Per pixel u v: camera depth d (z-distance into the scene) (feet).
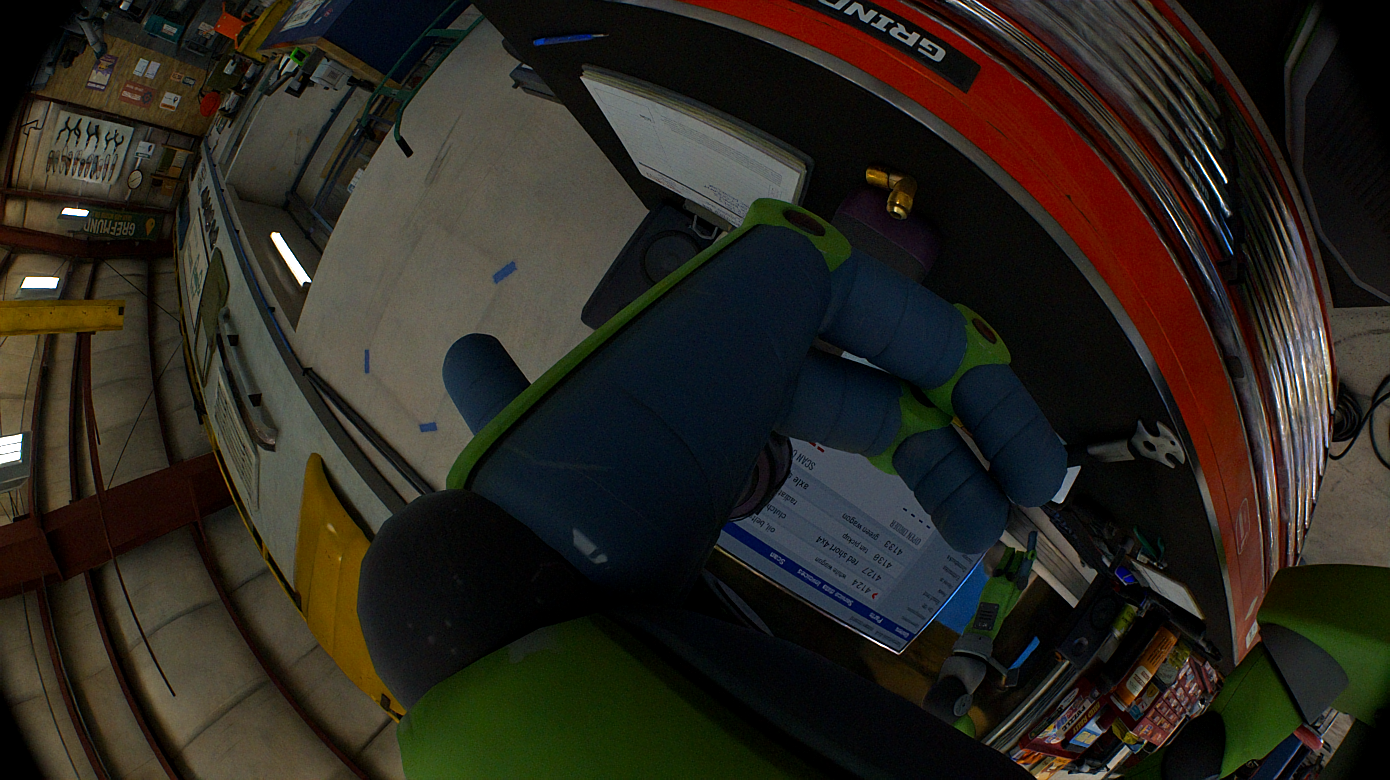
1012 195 0.546
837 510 2.734
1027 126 0.515
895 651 2.785
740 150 1.059
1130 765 5.684
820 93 0.657
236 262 5.171
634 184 2.456
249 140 5.310
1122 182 0.476
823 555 2.774
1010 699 5.860
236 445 5.455
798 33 0.558
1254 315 0.398
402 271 4.430
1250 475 0.430
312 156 8.698
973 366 0.209
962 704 1.306
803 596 2.819
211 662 3.241
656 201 2.615
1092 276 0.534
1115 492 1.160
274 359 4.999
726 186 1.440
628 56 0.850
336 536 4.364
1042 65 0.496
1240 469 0.448
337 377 4.747
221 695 2.870
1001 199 0.579
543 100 3.999
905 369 0.219
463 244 4.289
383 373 4.600
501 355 0.275
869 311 0.200
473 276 4.308
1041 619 6.693
